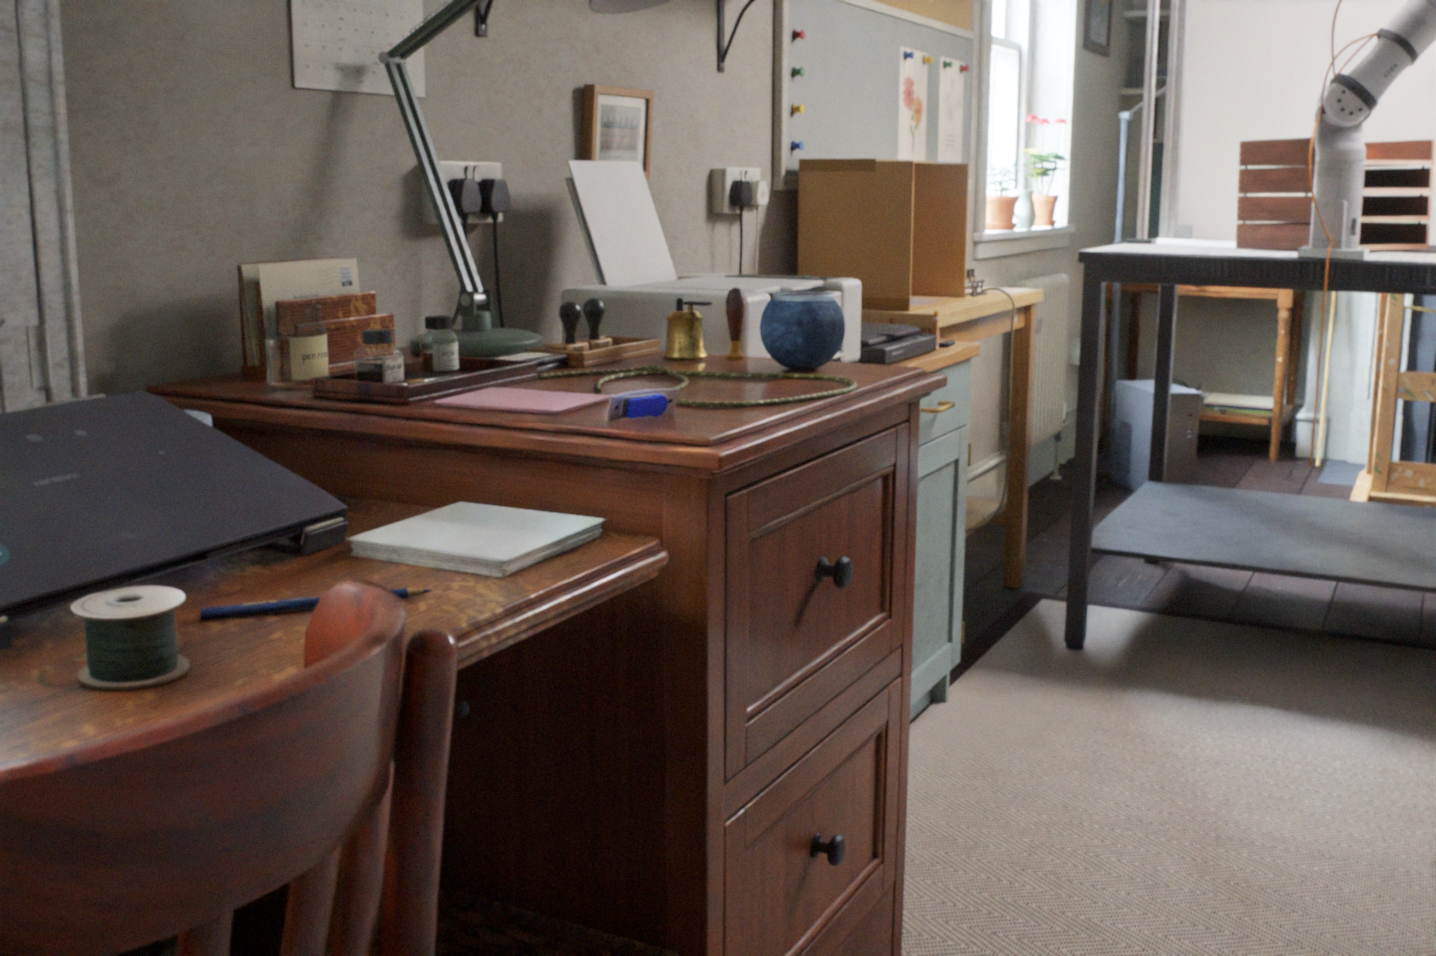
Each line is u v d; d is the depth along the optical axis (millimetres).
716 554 1262
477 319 1836
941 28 3714
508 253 2171
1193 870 2139
